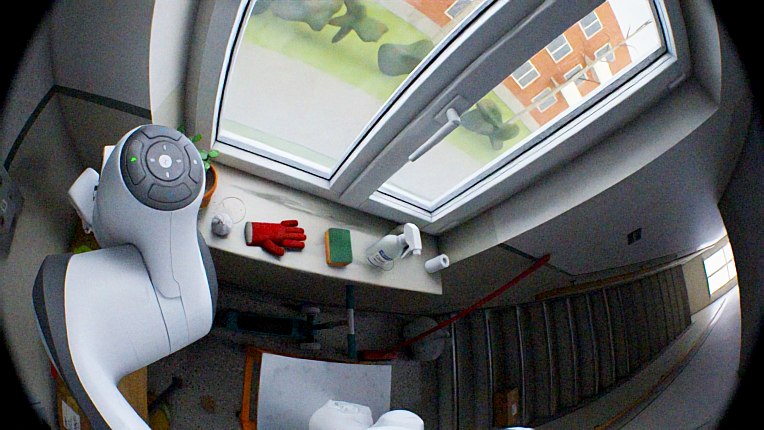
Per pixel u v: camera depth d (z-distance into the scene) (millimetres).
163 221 113
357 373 733
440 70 373
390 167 570
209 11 234
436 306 1622
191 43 274
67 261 60
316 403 611
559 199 561
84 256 77
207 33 267
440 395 1671
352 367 734
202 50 294
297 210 650
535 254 804
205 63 317
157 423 513
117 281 90
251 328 1146
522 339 1777
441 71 374
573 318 1881
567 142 461
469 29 312
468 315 2016
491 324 1879
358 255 705
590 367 1562
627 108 331
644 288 1941
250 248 533
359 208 725
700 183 336
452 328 1843
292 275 977
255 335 1199
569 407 1390
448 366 1728
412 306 1586
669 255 1200
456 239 861
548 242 712
